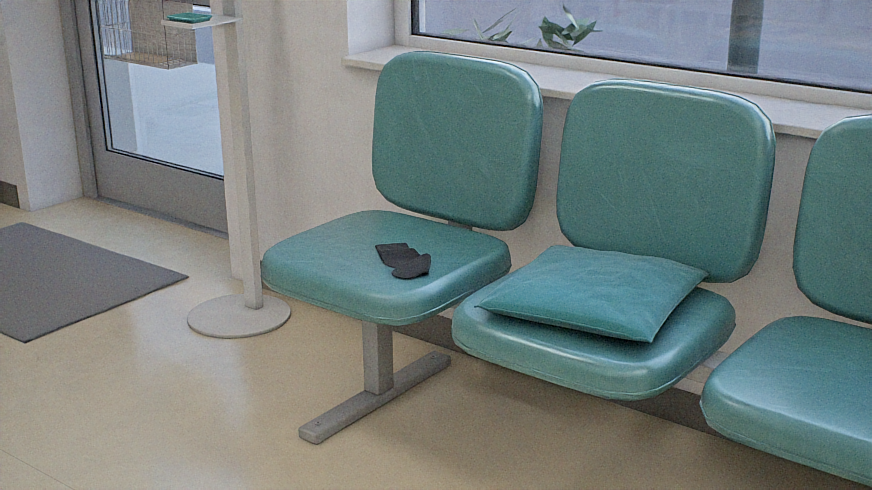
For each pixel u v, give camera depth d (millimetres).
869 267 2146
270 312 3311
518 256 2863
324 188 3227
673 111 2344
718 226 2313
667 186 2376
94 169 4347
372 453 2588
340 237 2662
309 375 2957
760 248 2297
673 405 2695
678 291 2217
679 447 2601
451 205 2732
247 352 3089
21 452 2606
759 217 2261
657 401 2720
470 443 2626
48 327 3236
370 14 3057
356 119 3073
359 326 3242
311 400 2829
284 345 3129
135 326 3256
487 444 2621
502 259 2558
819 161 2163
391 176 2825
